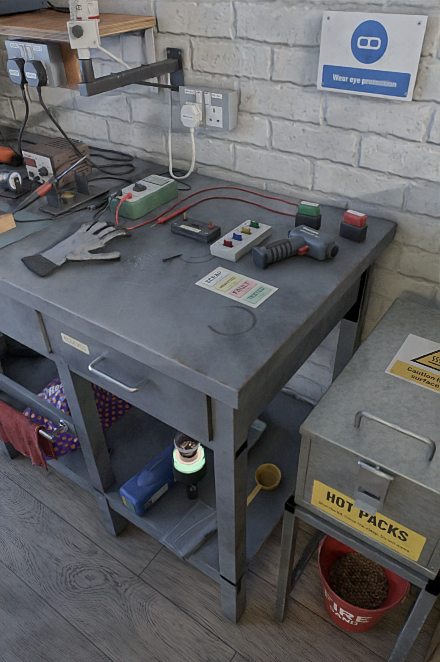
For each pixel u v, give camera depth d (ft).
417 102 3.205
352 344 4.277
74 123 5.145
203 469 4.072
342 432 2.734
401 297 4.009
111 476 4.453
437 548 2.663
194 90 3.953
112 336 2.757
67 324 2.987
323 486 2.959
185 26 3.871
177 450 4.089
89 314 2.864
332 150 3.701
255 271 3.186
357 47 3.194
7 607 4.405
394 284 3.984
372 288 4.121
